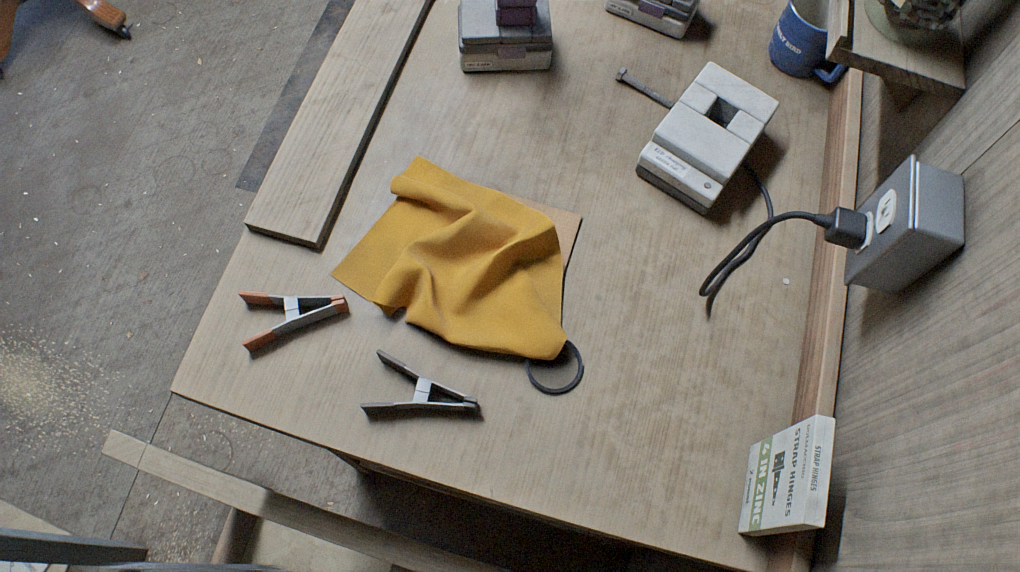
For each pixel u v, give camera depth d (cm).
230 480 90.6
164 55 196.3
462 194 79.6
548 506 66.5
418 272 71.8
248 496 89.9
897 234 50.6
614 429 69.7
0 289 164.5
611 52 89.4
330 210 76.7
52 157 181.0
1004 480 37.0
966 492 40.4
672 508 66.7
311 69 194.5
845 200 74.2
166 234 172.7
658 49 89.9
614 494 67.1
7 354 157.7
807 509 51.7
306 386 70.3
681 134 77.1
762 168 83.0
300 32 200.8
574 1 92.8
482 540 146.4
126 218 174.1
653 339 73.8
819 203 81.1
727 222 79.8
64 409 153.2
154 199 176.6
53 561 107.7
